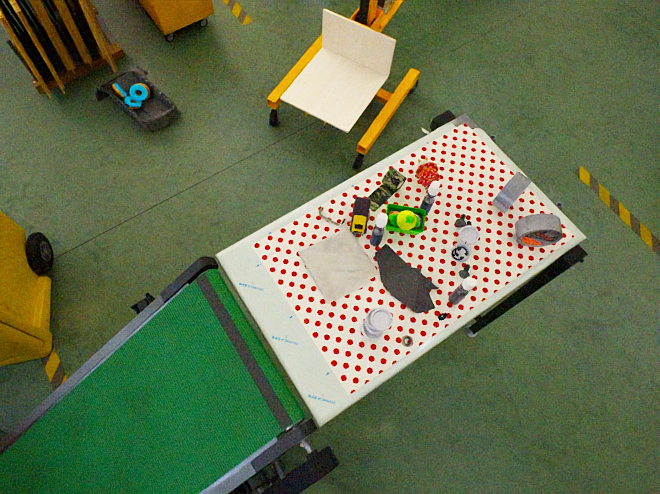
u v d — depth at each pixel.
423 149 1.478
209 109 2.735
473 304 1.266
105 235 2.389
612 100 2.795
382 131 2.680
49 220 2.422
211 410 1.202
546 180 2.553
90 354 2.138
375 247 1.334
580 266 2.343
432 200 1.295
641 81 2.860
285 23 3.036
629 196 2.516
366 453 1.976
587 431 2.020
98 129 2.668
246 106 2.747
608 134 2.688
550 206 1.401
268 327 1.235
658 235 2.420
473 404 2.063
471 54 2.938
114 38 2.906
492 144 1.494
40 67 2.678
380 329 1.121
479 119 2.724
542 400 2.072
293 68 2.629
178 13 2.780
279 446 1.114
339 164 2.583
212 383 1.211
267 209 2.461
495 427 2.024
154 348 1.299
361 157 2.485
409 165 1.452
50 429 1.413
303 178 2.543
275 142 2.641
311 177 2.546
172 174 2.546
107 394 1.344
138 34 2.984
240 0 3.123
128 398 1.312
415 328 1.237
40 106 2.734
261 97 2.776
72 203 2.466
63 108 2.729
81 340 2.164
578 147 2.648
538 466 1.961
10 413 2.028
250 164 2.578
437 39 2.990
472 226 1.311
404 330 1.235
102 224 2.416
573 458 1.975
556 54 2.946
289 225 1.361
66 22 2.492
